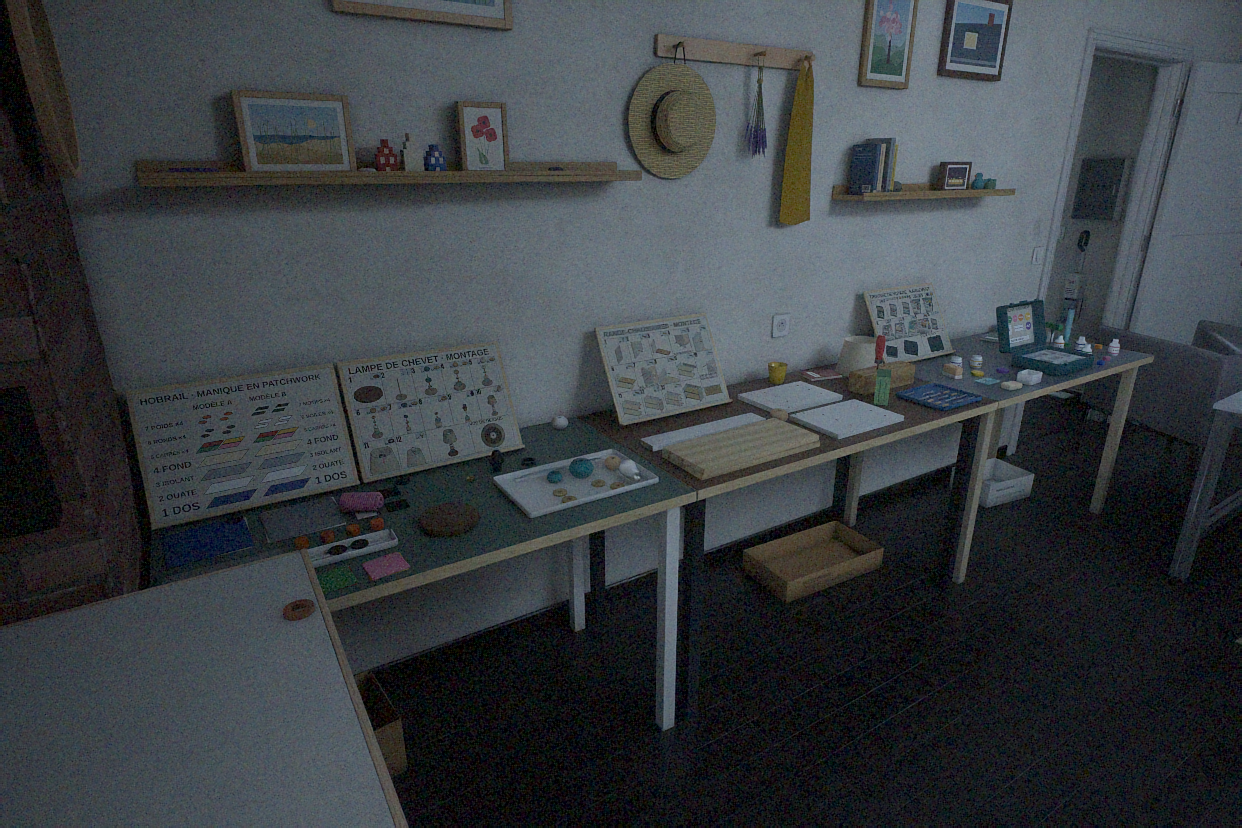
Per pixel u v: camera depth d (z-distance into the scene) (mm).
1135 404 3501
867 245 2779
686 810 1731
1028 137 3150
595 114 2008
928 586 2653
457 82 1783
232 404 1651
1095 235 4489
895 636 2371
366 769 778
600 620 2444
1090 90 4369
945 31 2659
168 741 817
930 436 3402
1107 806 1739
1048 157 3278
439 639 2222
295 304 1726
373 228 1773
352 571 1379
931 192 2669
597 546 2342
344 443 1751
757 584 2669
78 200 1450
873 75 2518
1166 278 4074
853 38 2443
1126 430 4219
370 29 1647
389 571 1375
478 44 1785
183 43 1470
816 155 2502
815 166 2514
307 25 1578
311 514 1600
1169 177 3831
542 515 1599
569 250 2085
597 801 1756
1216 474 2510
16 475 958
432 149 1731
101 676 922
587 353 2219
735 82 2232
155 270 1554
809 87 2336
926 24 2613
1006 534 3028
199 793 749
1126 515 3190
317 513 1605
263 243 1652
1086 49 3187
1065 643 2334
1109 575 2723
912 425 2152
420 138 1773
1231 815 1715
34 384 980
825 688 2135
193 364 1644
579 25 1911
